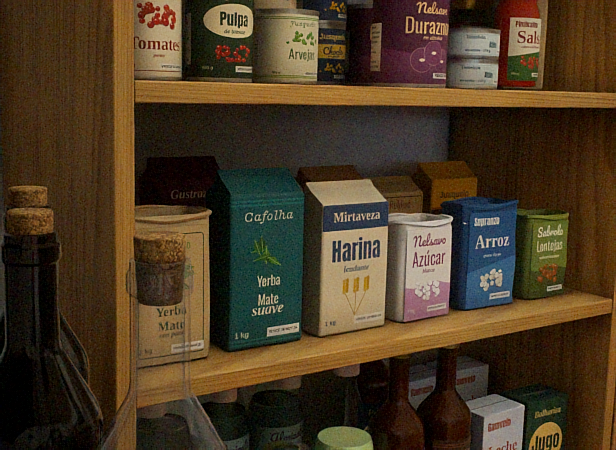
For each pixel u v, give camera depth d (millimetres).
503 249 1283
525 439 1381
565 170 1417
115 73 844
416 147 1590
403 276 1175
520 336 1520
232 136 1368
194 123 1327
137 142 1278
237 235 1017
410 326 1173
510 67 1252
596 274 1382
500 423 1336
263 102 946
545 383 1482
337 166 1352
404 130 1568
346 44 1326
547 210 1398
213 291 1056
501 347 1559
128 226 875
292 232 1059
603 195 1361
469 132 1586
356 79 1318
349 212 1103
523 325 1247
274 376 1008
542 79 1344
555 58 1418
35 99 1037
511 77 1253
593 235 1382
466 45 1186
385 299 1202
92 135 898
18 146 1104
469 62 1189
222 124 1354
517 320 1238
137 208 1010
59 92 968
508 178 1518
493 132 1539
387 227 1146
